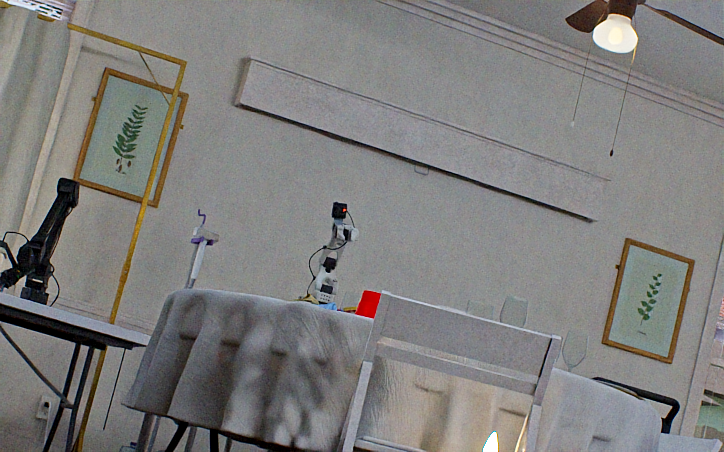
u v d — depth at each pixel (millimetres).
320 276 5089
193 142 8643
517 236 9208
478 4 8994
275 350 4435
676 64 9118
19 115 7977
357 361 4351
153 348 4909
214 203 8657
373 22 9020
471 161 9024
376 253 8930
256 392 4429
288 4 8868
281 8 8853
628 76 9455
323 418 4337
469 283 9094
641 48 9005
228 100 8721
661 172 9538
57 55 8046
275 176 8776
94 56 8502
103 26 8529
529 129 9279
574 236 9324
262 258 8721
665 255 9483
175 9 8661
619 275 9366
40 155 8361
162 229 8557
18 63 7961
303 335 4406
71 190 7030
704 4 8060
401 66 9055
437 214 9061
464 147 9017
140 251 8511
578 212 9215
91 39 8503
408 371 4325
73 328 6689
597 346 9323
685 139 9607
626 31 7005
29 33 8025
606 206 9404
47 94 8007
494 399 4334
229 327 4549
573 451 4434
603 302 9355
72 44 8454
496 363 3958
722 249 9615
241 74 8755
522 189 9112
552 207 9292
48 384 6964
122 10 8567
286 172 8798
